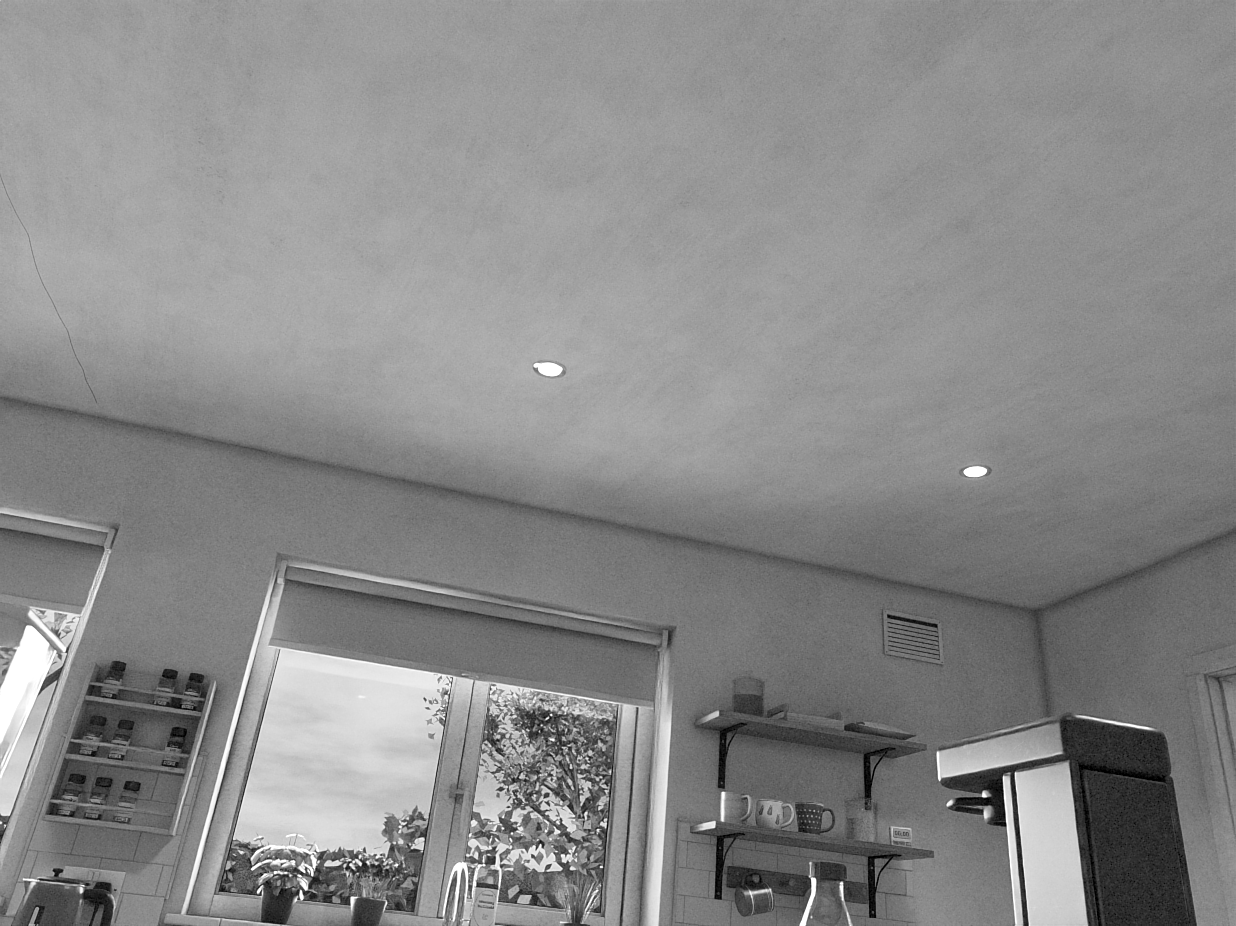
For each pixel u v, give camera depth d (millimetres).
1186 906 860
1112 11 1428
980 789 1047
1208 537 2987
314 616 2983
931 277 2006
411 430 2843
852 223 1884
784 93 1618
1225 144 1628
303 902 2754
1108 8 1424
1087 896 839
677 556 3346
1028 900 902
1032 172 1723
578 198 1893
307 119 1772
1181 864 879
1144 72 1516
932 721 3375
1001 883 3201
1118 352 2178
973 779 1017
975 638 3570
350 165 1869
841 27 1495
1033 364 2250
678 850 2924
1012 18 1454
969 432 2554
